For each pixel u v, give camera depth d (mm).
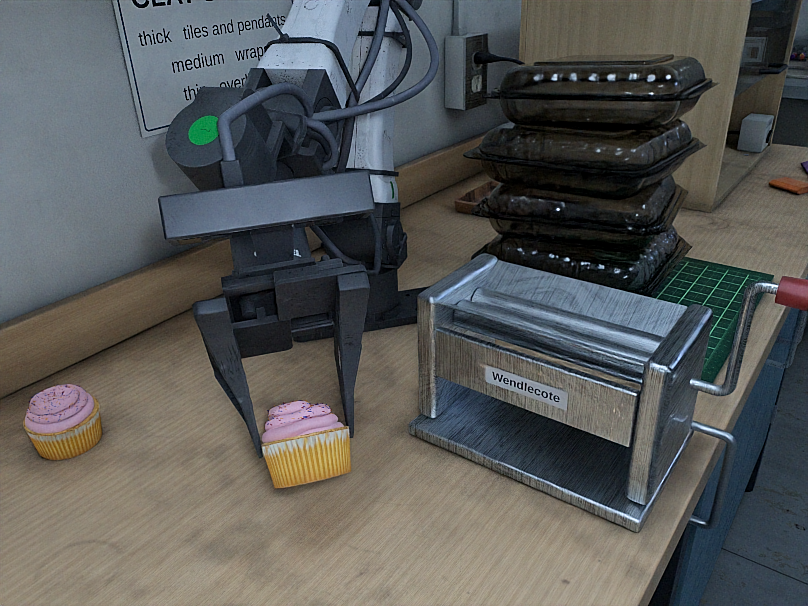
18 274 681
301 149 514
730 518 1379
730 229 1032
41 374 704
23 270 684
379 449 592
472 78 1189
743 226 1042
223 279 440
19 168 656
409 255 976
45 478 570
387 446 595
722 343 728
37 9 634
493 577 467
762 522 1692
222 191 392
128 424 635
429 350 574
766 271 895
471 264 608
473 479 555
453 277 585
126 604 455
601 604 445
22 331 676
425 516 520
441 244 1010
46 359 704
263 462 581
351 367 473
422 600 452
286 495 544
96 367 727
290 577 472
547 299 580
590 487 525
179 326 804
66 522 524
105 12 686
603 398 488
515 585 460
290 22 567
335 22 562
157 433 621
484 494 539
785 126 2677
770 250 957
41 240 691
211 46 794
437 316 560
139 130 748
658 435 473
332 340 764
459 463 573
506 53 1350
